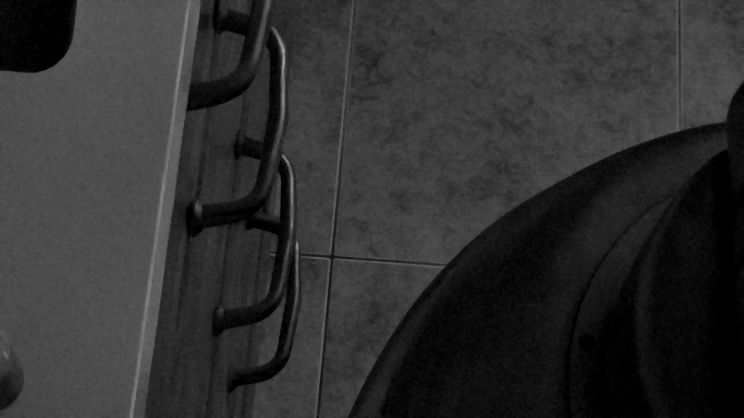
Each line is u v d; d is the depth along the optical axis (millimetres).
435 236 1530
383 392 564
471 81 1599
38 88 623
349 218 1537
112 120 617
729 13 1634
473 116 1583
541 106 1588
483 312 569
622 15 1632
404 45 1615
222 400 1092
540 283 570
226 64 964
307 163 1560
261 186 858
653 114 1586
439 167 1560
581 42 1618
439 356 564
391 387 563
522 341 561
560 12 1632
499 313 567
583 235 577
